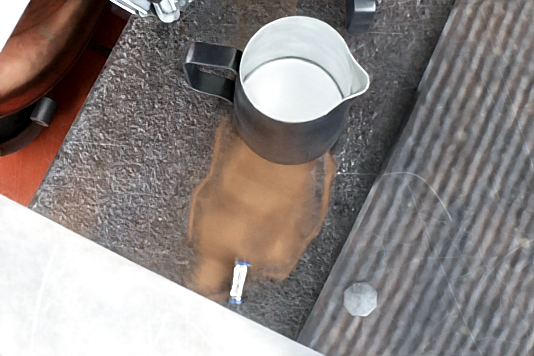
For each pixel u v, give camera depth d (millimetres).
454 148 952
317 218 963
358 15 939
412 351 902
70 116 1790
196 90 982
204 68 1014
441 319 908
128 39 1031
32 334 339
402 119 983
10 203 363
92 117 1010
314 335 915
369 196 949
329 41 928
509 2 988
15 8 301
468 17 987
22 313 340
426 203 940
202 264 959
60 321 337
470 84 968
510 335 898
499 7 987
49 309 338
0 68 1548
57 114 1793
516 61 971
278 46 978
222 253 961
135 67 1020
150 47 1024
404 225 936
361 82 883
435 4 1013
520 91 962
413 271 923
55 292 339
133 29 1034
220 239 965
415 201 942
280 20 906
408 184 947
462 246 926
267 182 976
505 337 898
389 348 905
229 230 966
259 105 997
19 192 1759
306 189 972
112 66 1025
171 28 1028
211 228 968
